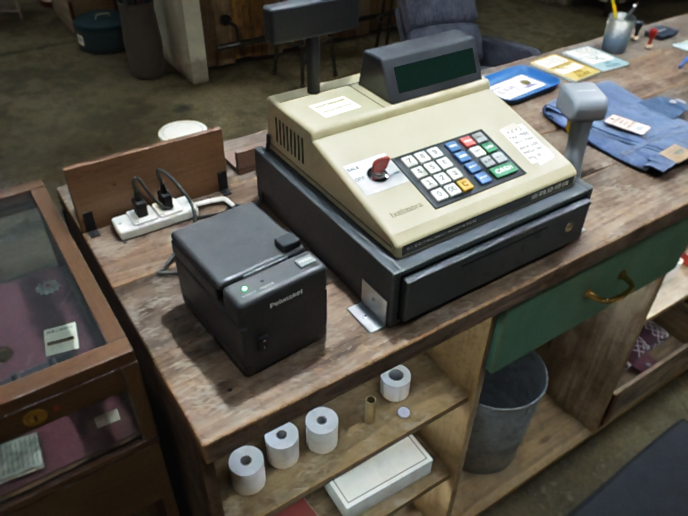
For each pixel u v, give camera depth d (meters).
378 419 1.143
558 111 1.417
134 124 3.356
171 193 1.121
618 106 1.437
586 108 1.082
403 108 1.015
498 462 1.622
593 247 1.063
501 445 1.562
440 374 1.229
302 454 1.083
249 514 0.996
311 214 0.989
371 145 0.957
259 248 0.824
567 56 1.737
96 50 4.099
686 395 1.989
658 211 1.152
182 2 3.469
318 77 1.019
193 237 0.840
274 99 1.018
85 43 4.094
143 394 0.866
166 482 1.005
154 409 1.050
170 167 1.091
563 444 1.732
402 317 0.889
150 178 1.081
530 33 4.586
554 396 1.848
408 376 1.166
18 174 2.941
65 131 3.280
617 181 1.231
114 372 0.815
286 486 1.035
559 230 1.003
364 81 1.049
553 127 1.407
